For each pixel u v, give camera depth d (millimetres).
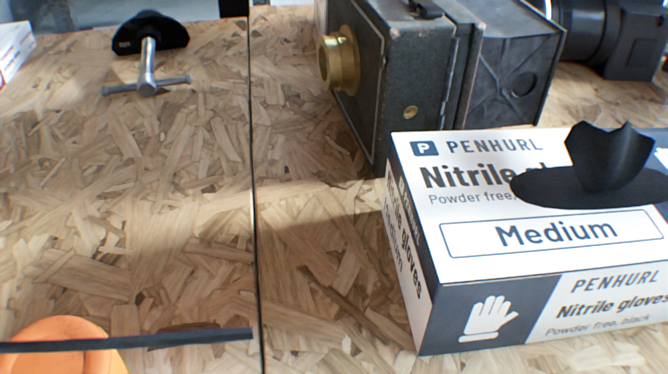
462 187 277
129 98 465
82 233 332
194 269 313
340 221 350
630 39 495
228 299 297
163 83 464
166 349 270
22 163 388
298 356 271
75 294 294
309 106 460
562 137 319
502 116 404
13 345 68
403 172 287
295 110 454
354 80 387
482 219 258
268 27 594
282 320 288
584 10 489
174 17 1113
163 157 398
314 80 497
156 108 453
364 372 265
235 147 410
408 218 279
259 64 520
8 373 198
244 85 486
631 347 277
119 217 345
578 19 490
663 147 317
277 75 503
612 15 487
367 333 283
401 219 296
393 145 307
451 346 268
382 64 318
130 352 267
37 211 347
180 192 367
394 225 317
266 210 356
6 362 201
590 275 239
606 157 264
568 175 289
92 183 372
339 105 455
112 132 423
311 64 523
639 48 501
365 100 376
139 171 384
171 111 449
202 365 264
